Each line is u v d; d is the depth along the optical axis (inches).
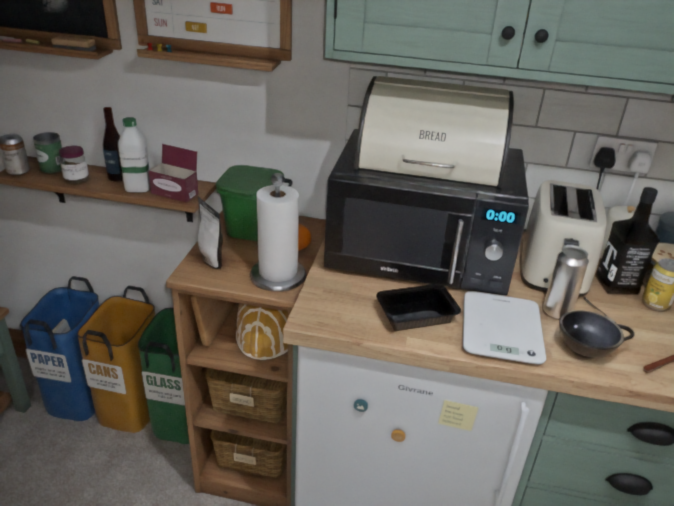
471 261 55.93
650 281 56.66
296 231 59.14
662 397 47.82
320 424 58.51
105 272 86.49
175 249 81.69
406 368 52.62
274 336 66.42
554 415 53.09
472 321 53.37
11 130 77.34
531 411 52.17
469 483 58.39
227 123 70.52
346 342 51.70
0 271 90.81
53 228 84.29
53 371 83.12
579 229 55.01
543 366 49.93
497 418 53.39
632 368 50.23
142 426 87.36
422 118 54.71
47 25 68.59
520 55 48.21
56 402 86.77
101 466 82.02
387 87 57.25
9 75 73.29
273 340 66.52
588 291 58.67
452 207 53.55
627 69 47.06
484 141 53.61
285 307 59.50
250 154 71.97
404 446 57.65
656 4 44.62
